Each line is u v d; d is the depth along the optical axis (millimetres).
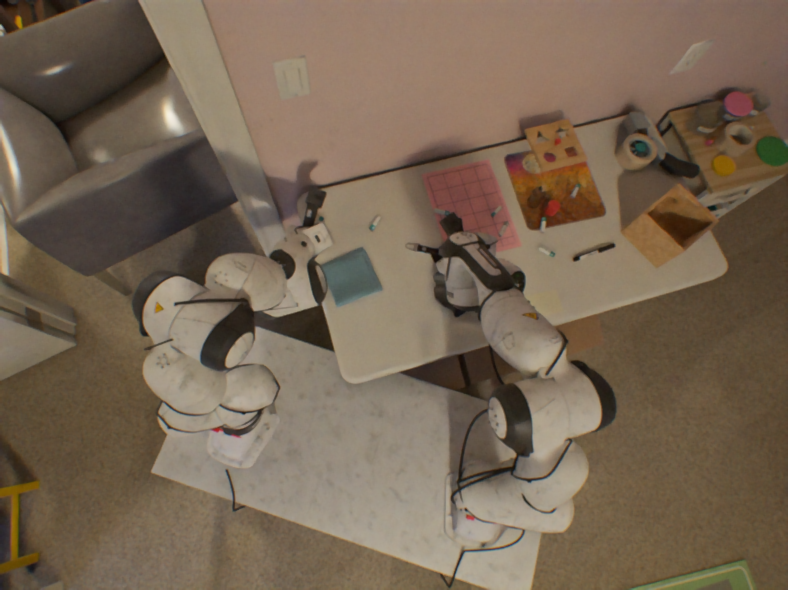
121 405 2005
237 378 1087
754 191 1815
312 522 1353
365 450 1416
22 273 2157
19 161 1546
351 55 1070
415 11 1008
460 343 1385
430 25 1055
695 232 1465
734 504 1984
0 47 1647
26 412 1982
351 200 1508
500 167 1564
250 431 1316
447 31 1086
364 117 1284
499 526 1361
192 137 1570
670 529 1946
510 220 1505
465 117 1418
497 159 1573
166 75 1946
